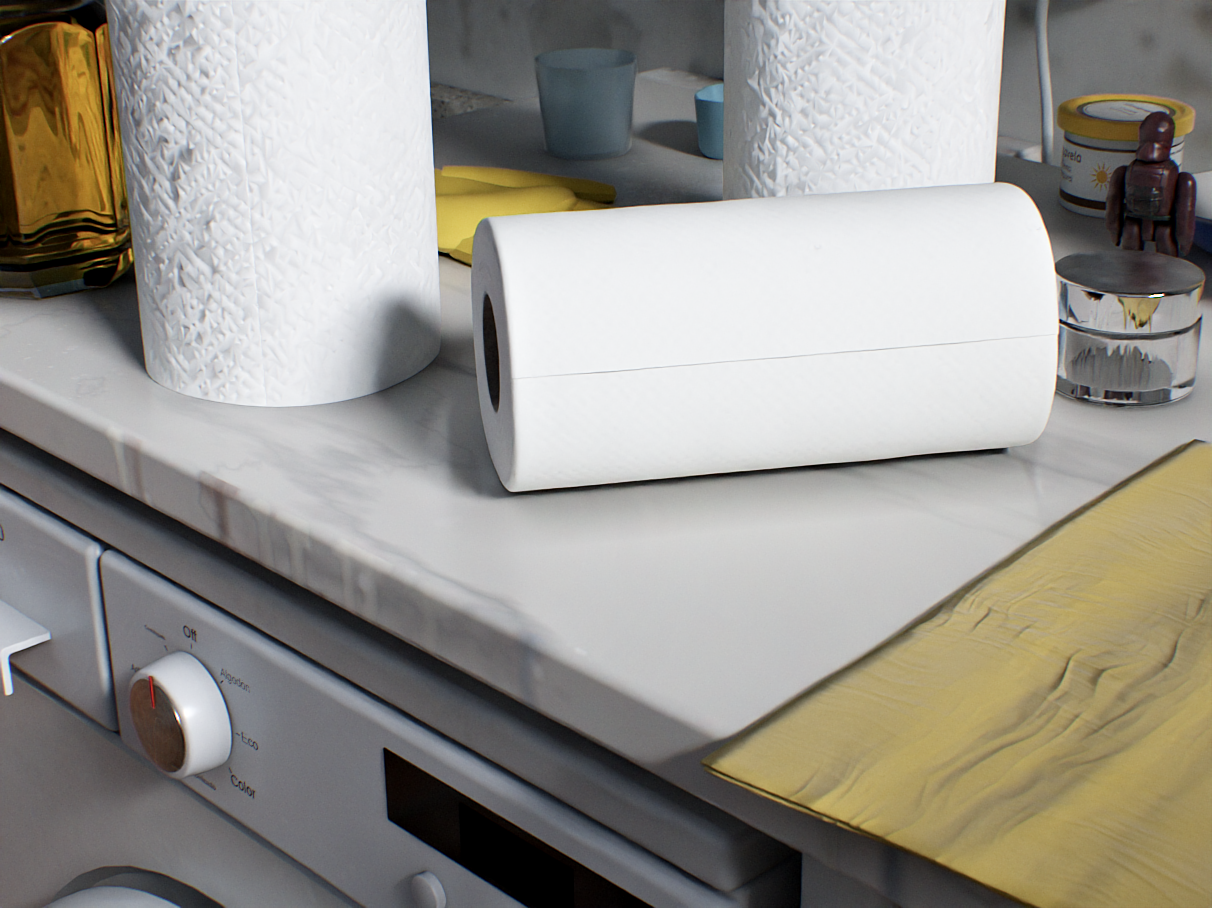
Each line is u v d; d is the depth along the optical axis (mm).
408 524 751
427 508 764
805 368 742
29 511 954
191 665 862
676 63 1454
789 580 705
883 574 708
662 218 751
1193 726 607
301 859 850
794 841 603
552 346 724
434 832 767
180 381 875
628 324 728
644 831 677
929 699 622
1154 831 556
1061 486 775
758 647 661
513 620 681
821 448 763
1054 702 621
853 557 721
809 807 569
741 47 915
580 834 702
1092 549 715
